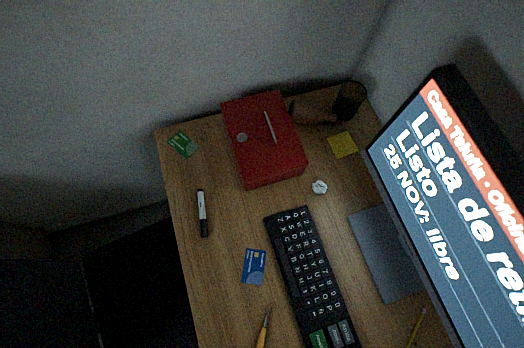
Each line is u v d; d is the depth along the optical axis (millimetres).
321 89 940
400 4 692
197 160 819
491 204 409
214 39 654
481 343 507
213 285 700
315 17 691
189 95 805
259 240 747
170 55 655
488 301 464
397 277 723
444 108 442
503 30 487
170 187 784
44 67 581
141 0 520
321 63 866
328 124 891
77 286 882
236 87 840
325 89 941
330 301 690
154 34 593
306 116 834
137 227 1464
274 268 723
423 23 643
